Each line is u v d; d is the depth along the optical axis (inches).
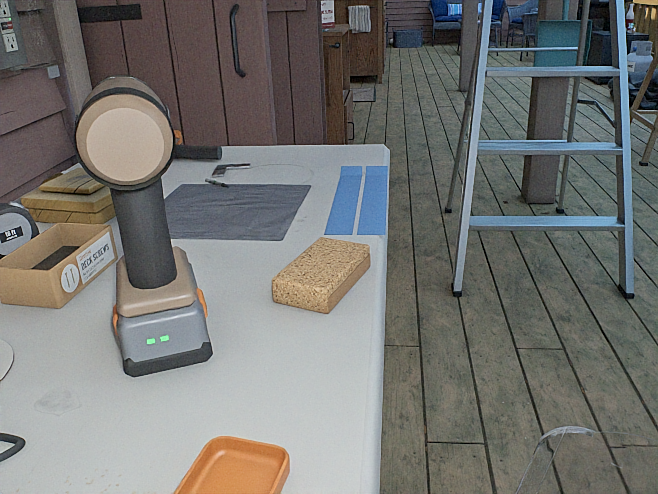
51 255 26.11
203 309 18.85
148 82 49.51
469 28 211.83
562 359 65.50
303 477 14.55
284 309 22.20
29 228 27.40
